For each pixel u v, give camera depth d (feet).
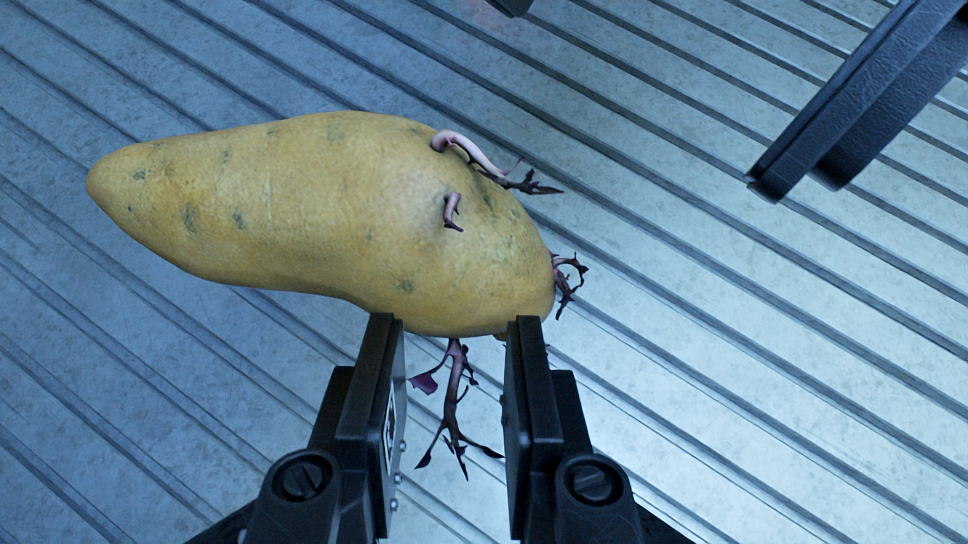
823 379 1.133
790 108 1.385
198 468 1.050
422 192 0.387
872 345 1.160
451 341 0.466
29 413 1.079
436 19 1.447
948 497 1.056
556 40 1.430
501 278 0.414
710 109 1.375
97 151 1.289
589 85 1.382
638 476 1.062
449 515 1.066
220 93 1.353
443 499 1.040
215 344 1.174
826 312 1.184
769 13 1.481
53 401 1.088
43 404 1.085
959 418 1.112
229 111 1.335
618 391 1.121
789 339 1.161
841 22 1.474
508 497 0.370
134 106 1.335
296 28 1.478
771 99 1.396
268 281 0.437
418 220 0.385
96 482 1.037
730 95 1.380
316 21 1.438
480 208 0.405
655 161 1.308
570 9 1.468
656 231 1.264
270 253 0.409
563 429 0.336
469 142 0.403
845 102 0.275
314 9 1.452
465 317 0.422
